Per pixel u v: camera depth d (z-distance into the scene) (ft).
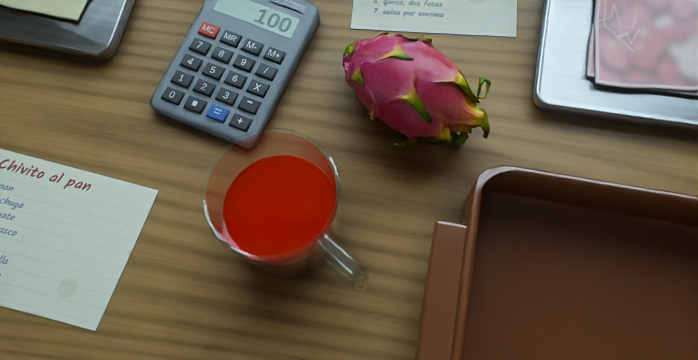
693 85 1.593
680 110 1.590
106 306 1.466
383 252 1.488
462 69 1.664
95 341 1.439
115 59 1.711
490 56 1.676
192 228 1.528
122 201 1.557
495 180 1.410
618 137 1.577
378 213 1.525
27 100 1.672
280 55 1.626
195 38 1.656
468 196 1.424
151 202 1.554
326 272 1.476
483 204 1.499
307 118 1.627
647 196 1.338
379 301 1.447
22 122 1.648
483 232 1.475
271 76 1.609
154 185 1.573
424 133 1.443
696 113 1.586
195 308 1.456
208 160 1.593
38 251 1.519
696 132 1.574
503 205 1.498
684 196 1.330
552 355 1.371
